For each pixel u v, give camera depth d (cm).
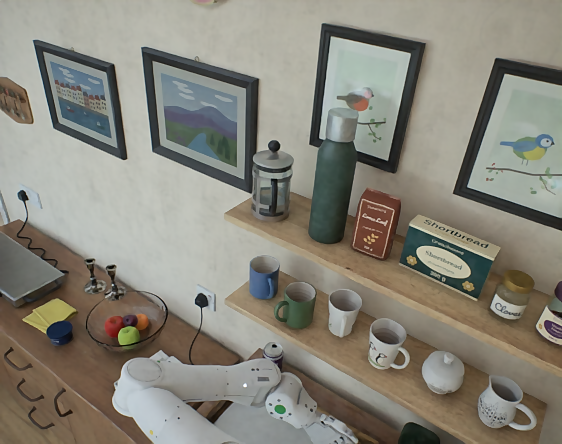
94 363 157.3
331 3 91.5
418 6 82.7
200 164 132.9
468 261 85.8
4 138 200.7
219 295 159.0
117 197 169.0
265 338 154.6
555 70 73.6
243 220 105.3
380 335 109.7
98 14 131.7
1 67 175.6
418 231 89.8
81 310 177.4
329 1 91.6
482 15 77.6
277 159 99.3
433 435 119.0
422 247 90.8
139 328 168.4
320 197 94.5
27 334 165.3
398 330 107.0
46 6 143.7
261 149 118.8
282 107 109.3
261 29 103.2
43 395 177.4
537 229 87.9
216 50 113.1
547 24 73.1
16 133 192.3
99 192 174.8
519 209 86.2
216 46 112.6
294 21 97.8
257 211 105.5
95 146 158.9
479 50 80.2
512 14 75.1
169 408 88.7
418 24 84.0
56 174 188.0
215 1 104.4
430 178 95.8
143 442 135.3
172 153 137.8
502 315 83.0
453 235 87.4
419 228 89.4
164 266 171.4
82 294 184.8
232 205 134.8
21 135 190.5
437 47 83.9
